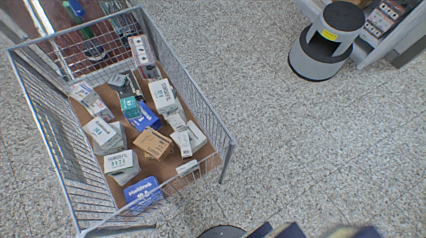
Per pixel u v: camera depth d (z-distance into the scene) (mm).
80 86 901
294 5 2052
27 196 1350
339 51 1518
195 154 962
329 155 1512
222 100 1647
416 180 1472
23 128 1508
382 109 1664
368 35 1640
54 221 1304
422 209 1406
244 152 1495
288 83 1727
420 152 1546
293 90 1704
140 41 920
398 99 1701
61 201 1344
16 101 1580
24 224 1296
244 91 1685
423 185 1462
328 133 1574
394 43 1664
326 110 1645
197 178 923
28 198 1346
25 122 1524
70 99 1043
